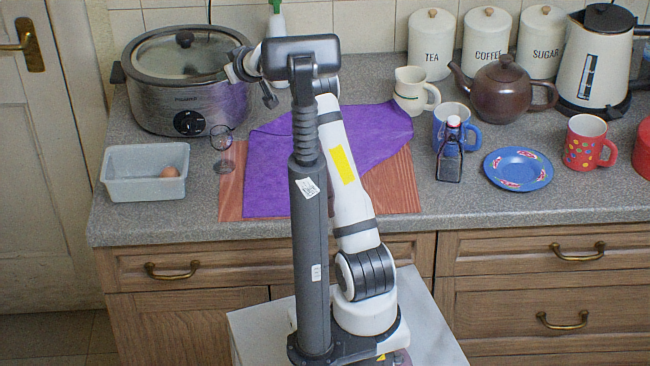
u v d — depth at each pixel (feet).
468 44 7.284
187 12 7.409
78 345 9.337
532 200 6.367
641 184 6.463
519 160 6.633
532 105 6.954
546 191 6.431
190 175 6.642
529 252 6.655
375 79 7.462
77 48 7.524
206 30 7.091
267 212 6.313
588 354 7.388
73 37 7.459
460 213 6.289
